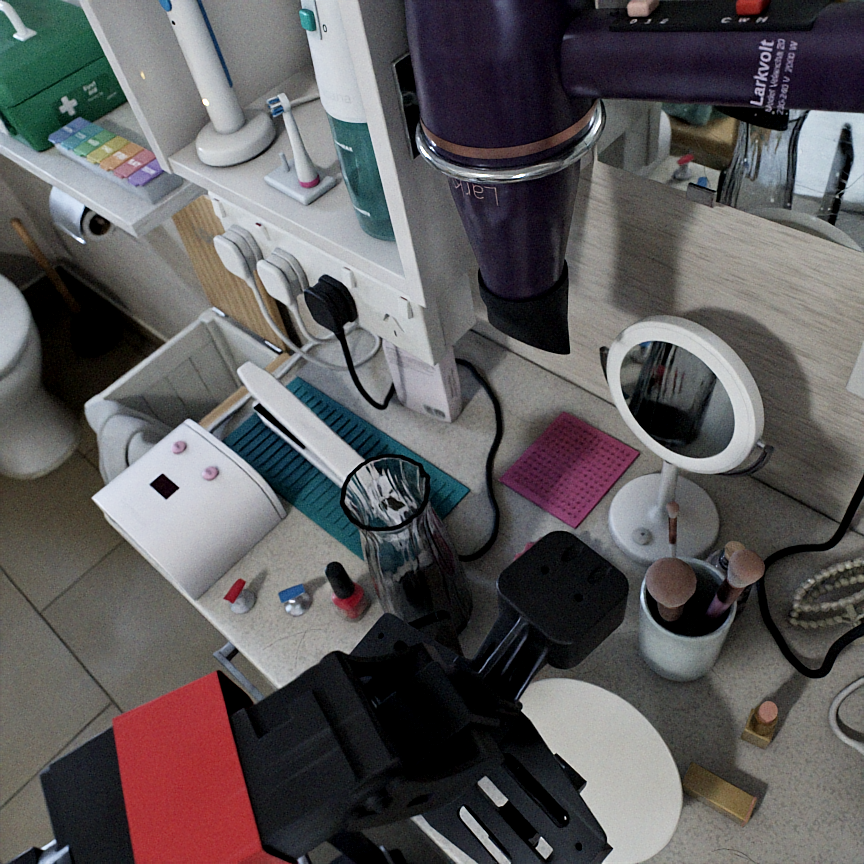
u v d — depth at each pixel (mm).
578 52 354
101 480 1945
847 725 621
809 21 289
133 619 1692
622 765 554
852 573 695
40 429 1926
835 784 597
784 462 728
